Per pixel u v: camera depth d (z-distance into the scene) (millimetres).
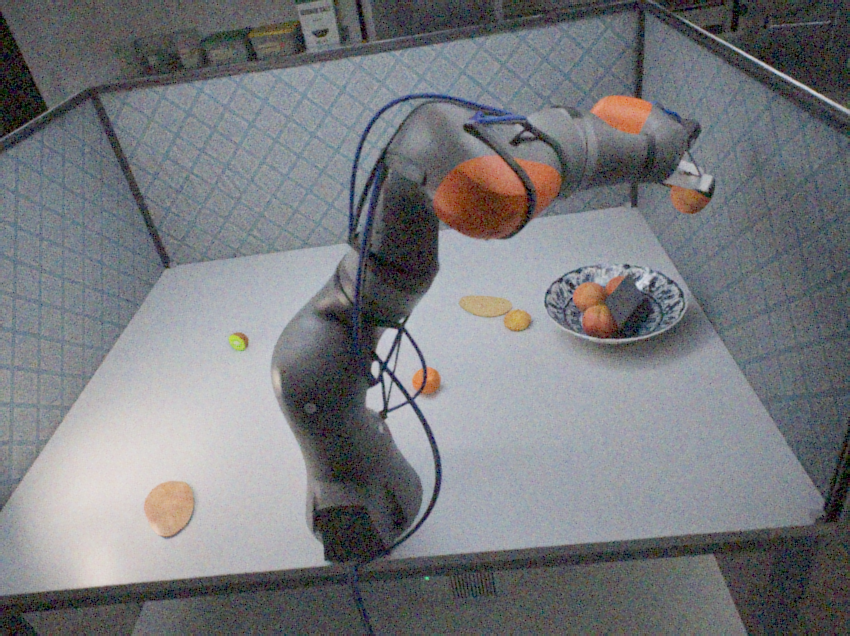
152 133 2062
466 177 820
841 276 1011
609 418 1392
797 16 2786
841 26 2801
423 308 1858
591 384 1489
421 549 1191
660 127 1052
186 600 1913
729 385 1421
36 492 1471
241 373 1730
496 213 830
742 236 1359
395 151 902
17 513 1426
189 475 1441
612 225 2096
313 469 1155
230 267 2258
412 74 1953
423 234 939
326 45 2780
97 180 1966
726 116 1368
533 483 1278
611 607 1702
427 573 1222
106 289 1942
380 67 1942
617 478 1258
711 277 1565
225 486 1397
